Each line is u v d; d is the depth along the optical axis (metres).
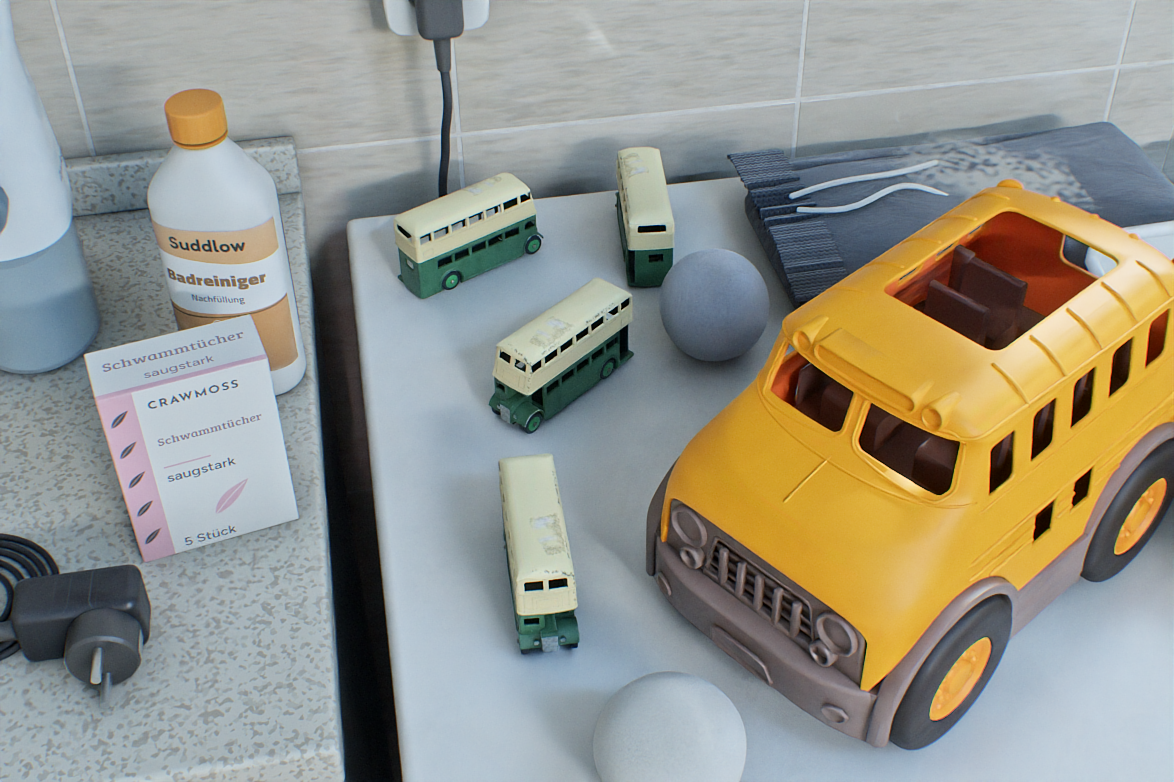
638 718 0.671
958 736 0.742
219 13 1.005
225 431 0.781
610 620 0.800
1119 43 1.150
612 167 1.139
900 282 0.805
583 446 0.903
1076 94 1.174
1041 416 0.731
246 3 1.004
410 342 0.979
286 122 1.065
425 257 0.990
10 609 0.786
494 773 0.728
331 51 1.037
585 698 0.762
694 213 1.087
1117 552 0.796
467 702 0.761
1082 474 0.727
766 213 1.018
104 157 1.048
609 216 1.085
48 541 0.827
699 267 0.923
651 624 0.798
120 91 1.027
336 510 1.079
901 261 0.746
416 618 0.802
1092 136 1.094
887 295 0.722
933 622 0.680
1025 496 0.702
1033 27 1.127
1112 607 0.804
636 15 1.061
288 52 1.031
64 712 0.739
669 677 0.688
